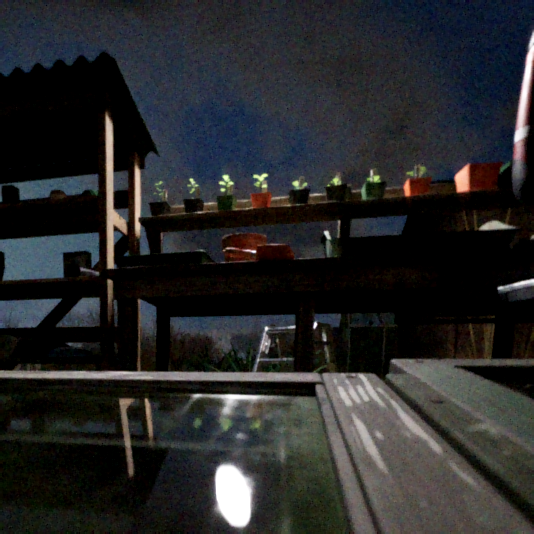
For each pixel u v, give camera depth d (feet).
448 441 0.706
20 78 6.128
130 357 5.871
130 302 5.785
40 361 6.821
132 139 7.249
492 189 5.792
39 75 6.047
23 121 6.902
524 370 1.298
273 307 7.282
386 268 4.964
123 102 6.521
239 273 5.347
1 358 6.979
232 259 5.929
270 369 12.785
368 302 6.936
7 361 6.958
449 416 0.769
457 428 0.702
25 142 7.455
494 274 4.721
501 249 4.636
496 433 0.672
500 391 0.985
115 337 8.085
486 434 0.669
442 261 4.856
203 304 7.547
